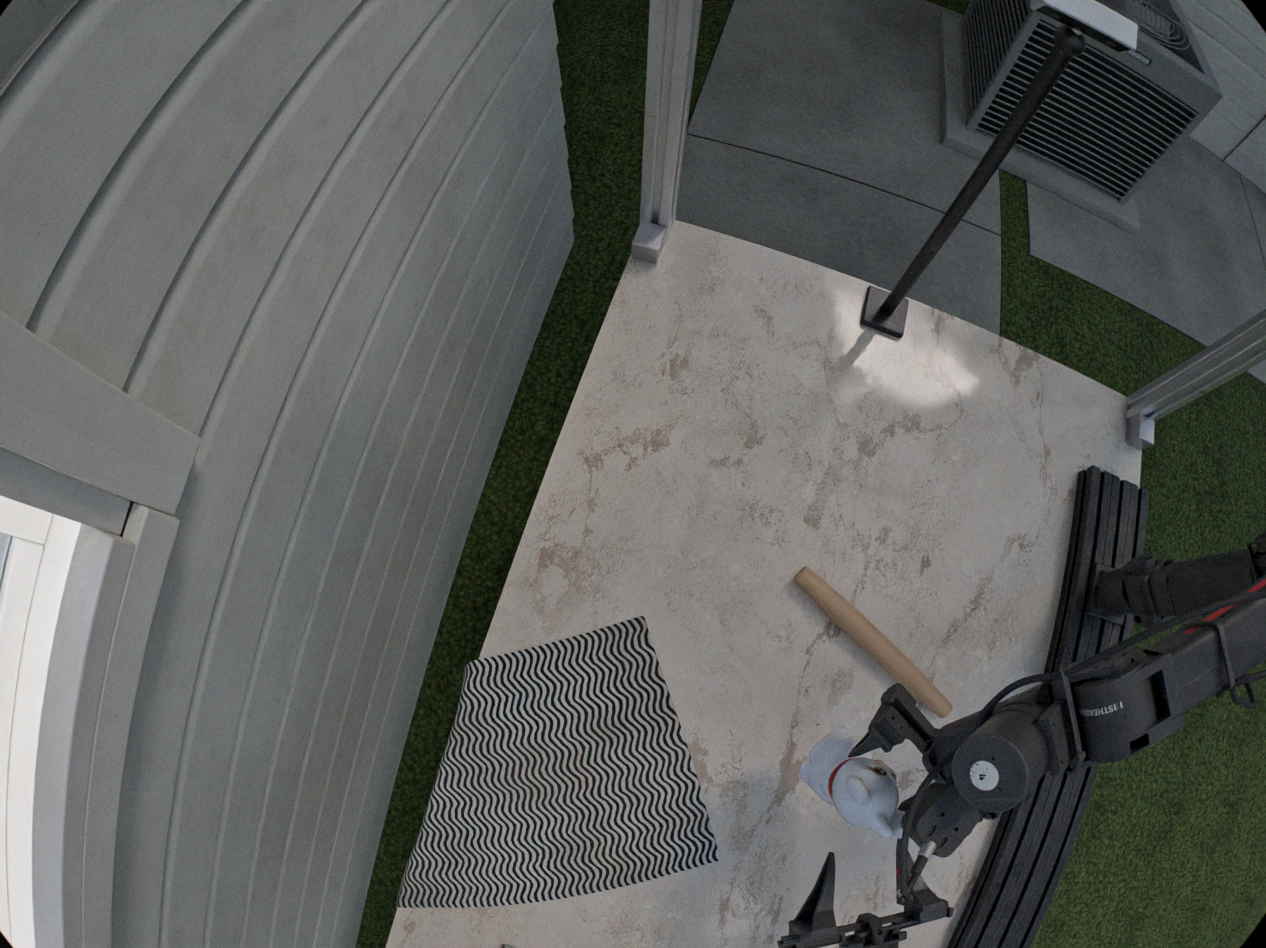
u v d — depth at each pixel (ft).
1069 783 2.229
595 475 2.679
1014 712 1.304
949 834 1.344
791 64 6.310
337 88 1.750
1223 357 2.018
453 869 2.280
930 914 1.608
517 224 4.032
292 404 2.178
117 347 1.246
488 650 2.508
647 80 2.013
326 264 2.099
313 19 1.465
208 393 1.666
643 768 2.400
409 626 4.103
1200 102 3.963
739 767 2.406
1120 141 5.069
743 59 6.307
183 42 1.052
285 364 2.042
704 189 5.826
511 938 2.212
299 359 2.115
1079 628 2.420
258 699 2.340
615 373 2.784
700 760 2.413
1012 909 2.092
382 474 3.126
